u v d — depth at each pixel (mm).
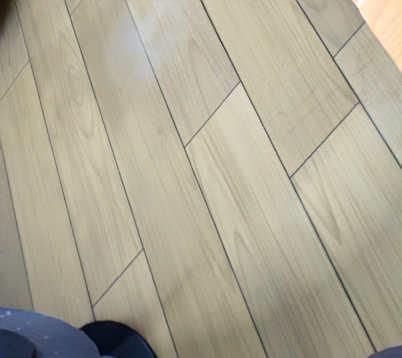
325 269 1560
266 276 1658
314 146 1674
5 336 74
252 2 1950
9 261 2361
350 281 1511
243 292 1689
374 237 1503
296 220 1647
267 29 1883
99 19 2418
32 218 2345
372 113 1594
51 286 2176
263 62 1859
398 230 1472
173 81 2073
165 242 1908
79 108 2347
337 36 1722
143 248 1957
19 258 2329
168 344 1798
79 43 2457
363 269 1499
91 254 2095
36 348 73
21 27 2756
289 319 1584
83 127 2302
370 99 1608
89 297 2047
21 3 2811
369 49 1649
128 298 1940
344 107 1649
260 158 1772
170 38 2139
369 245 1506
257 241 1705
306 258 1600
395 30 554
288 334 1574
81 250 2131
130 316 1915
